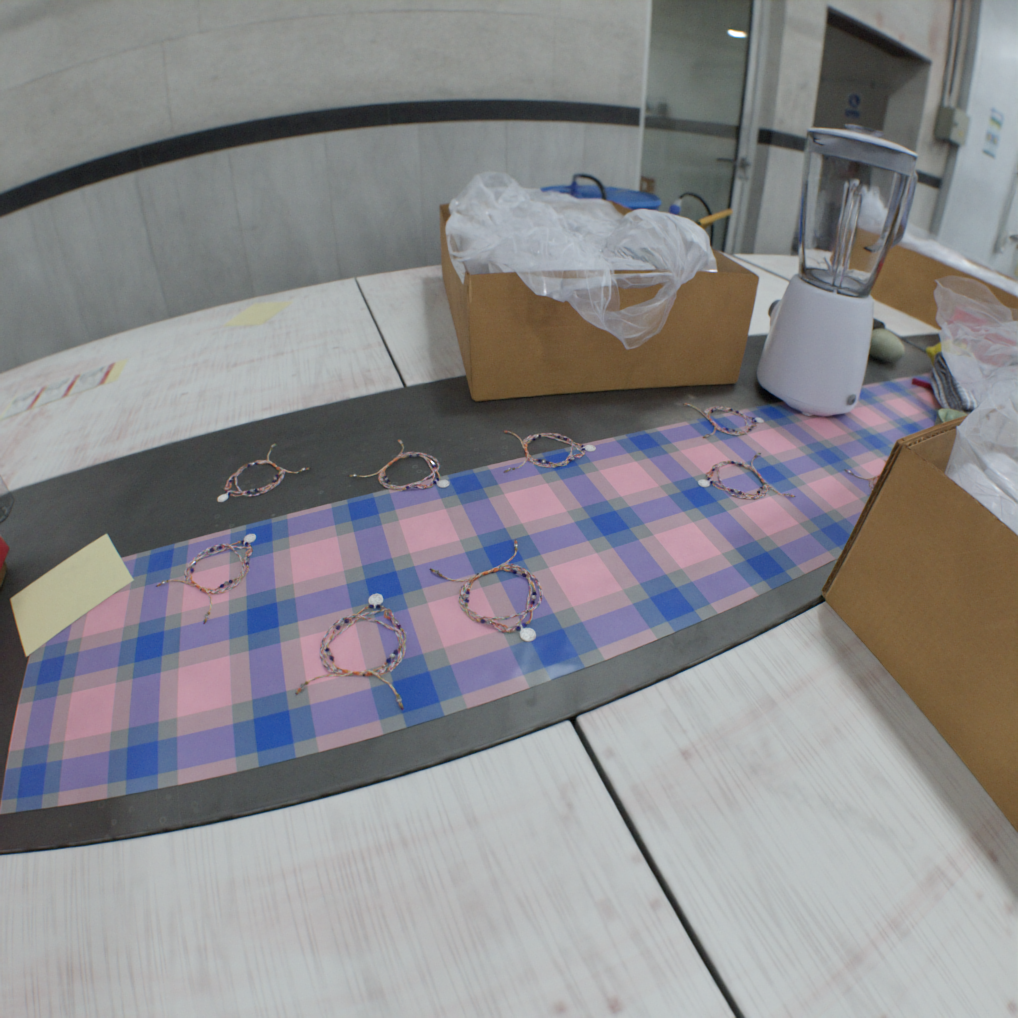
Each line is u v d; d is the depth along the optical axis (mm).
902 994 179
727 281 615
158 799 272
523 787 303
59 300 1661
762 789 296
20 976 154
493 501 514
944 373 702
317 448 583
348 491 524
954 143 2837
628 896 249
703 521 495
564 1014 198
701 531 484
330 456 571
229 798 281
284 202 1886
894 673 349
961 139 2735
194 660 359
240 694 341
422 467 556
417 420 629
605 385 683
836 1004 185
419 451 579
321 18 1468
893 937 208
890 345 799
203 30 1313
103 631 370
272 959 209
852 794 285
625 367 671
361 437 600
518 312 595
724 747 321
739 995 199
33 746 278
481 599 420
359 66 1652
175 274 1857
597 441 597
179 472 548
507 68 1861
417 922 236
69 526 471
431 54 1720
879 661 365
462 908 244
